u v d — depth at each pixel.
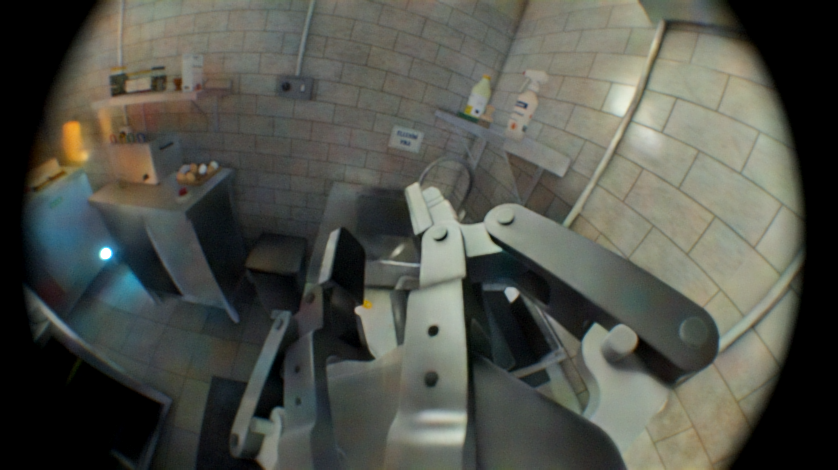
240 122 0.767
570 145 0.526
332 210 0.856
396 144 1.025
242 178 0.941
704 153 0.175
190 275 0.796
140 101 0.353
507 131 0.574
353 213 0.884
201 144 0.756
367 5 0.586
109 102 0.268
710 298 0.161
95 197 0.347
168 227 0.609
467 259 0.055
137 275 0.667
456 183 1.234
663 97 0.237
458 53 0.779
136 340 0.604
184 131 0.679
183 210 0.554
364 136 0.971
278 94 0.726
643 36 0.229
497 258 0.056
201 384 0.689
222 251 0.895
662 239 0.276
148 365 0.566
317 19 0.582
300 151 0.943
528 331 0.470
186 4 0.313
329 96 0.815
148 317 0.748
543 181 0.633
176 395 0.563
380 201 1.086
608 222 0.411
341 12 0.585
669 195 0.261
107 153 0.495
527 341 0.466
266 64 0.645
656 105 0.259
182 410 0.529
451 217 0.072
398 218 1.174
